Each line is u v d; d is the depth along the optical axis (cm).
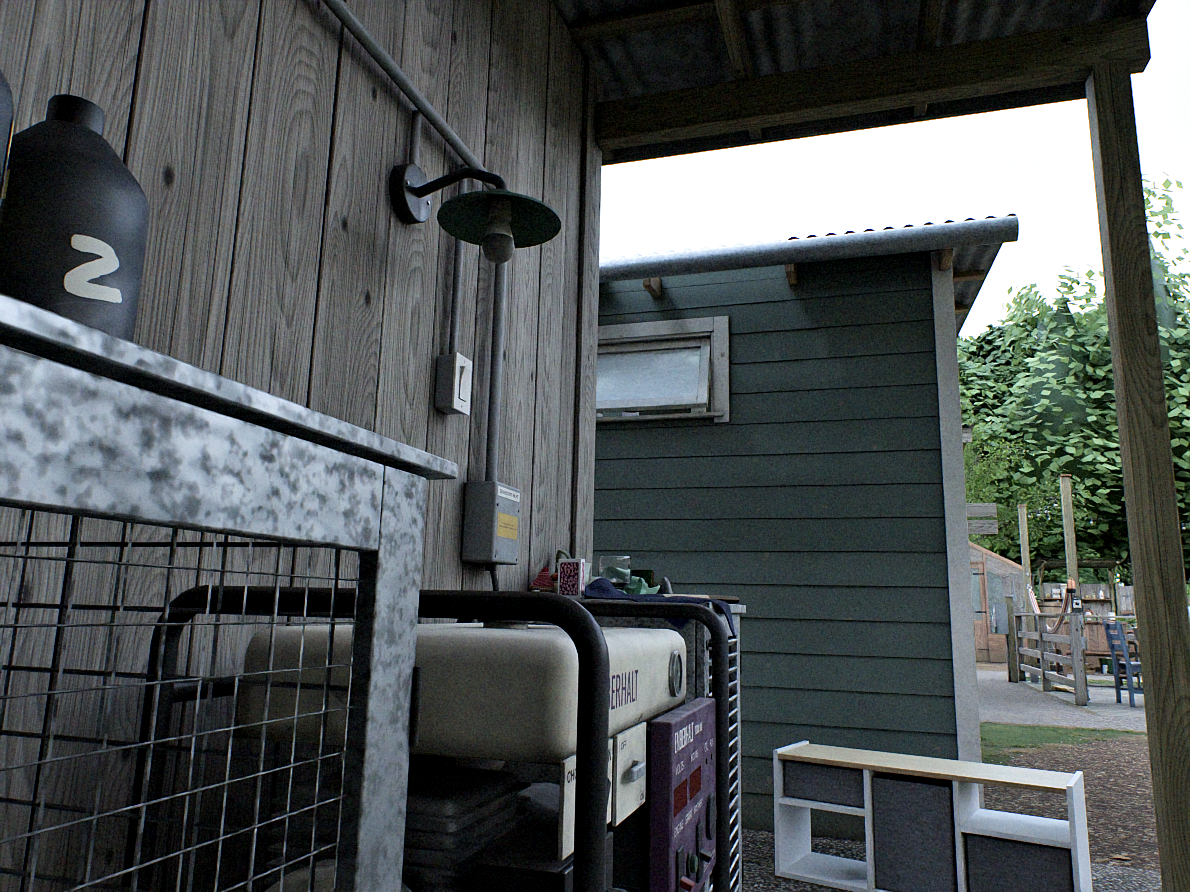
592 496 263.3
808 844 306.9
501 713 84.2
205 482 38.7
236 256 116.9
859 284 372.6
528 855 81.7
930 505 346.6
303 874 83.9
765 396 376.1
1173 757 199.0
